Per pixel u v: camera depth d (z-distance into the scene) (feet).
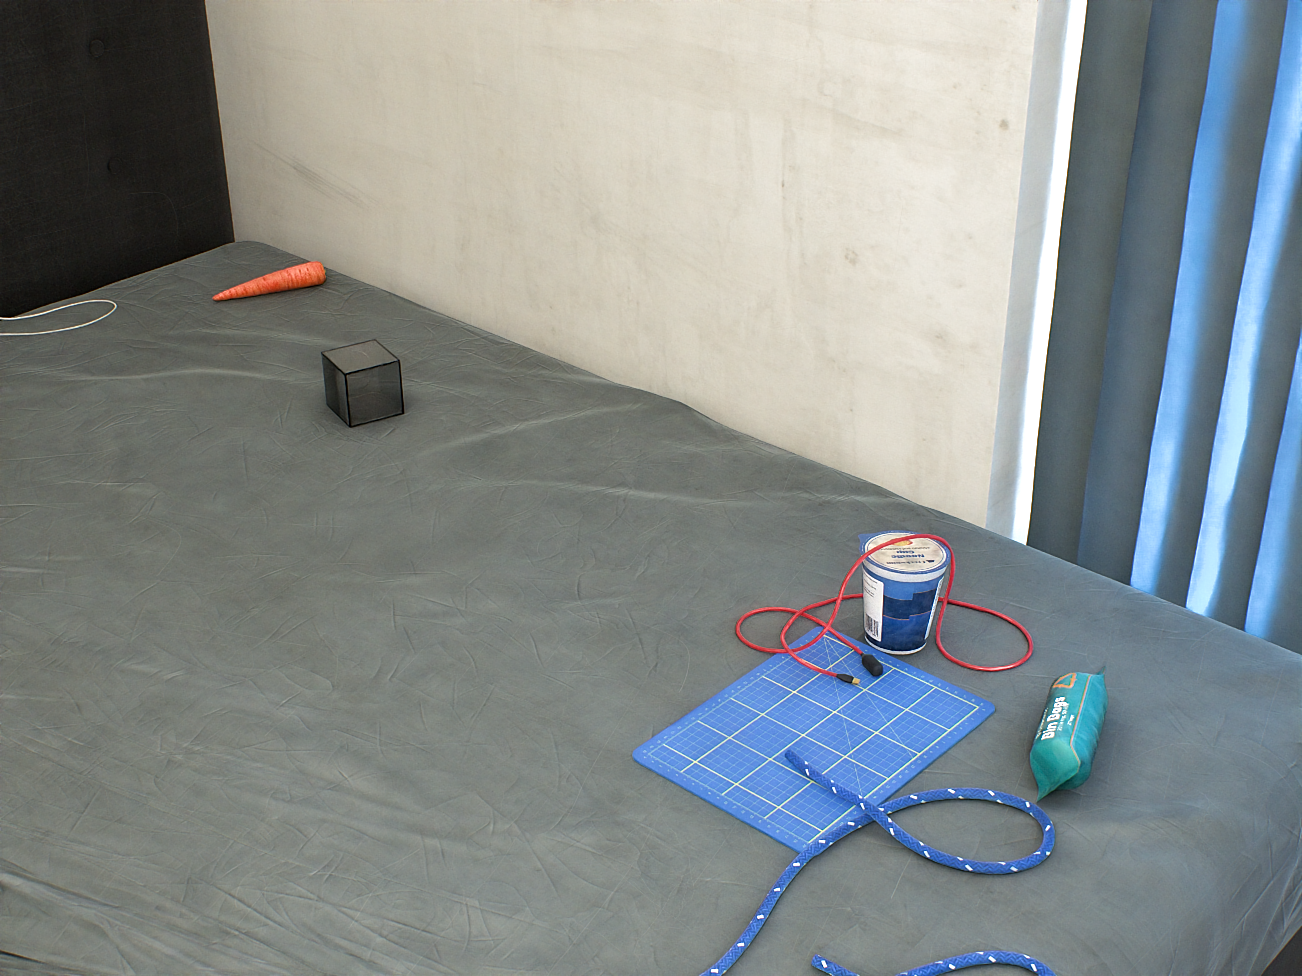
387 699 5.857
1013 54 6.234
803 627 6.218
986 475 7.003
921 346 6.985
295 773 5.521
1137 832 5.260
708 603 6.354
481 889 5.057
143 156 9.033
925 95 6.542
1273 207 6.044
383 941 4.891
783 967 4.798
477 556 6.638
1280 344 6.175
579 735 5.687
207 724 5.737
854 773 5.502
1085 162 6.468
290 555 6.648
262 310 8.614
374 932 4.921
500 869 5.144
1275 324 6.171
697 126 7.350
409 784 5.465
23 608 6.340
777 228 7.261
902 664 6.008
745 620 6.258
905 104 6.616
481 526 6.826
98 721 5.761
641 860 5.172
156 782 5.489
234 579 6.507
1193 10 5.953
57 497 7.034
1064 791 5.439
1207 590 6.791
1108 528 6.978
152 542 6.732
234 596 6.406
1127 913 5.001
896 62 6.575
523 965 4.793
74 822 5.323
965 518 7.156
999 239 6.556
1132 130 6.235
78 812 5.365
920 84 6.539
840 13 6.662
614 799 5.413
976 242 6.630
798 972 4.781
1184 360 6.491
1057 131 6.491
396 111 8.623
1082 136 6.446
